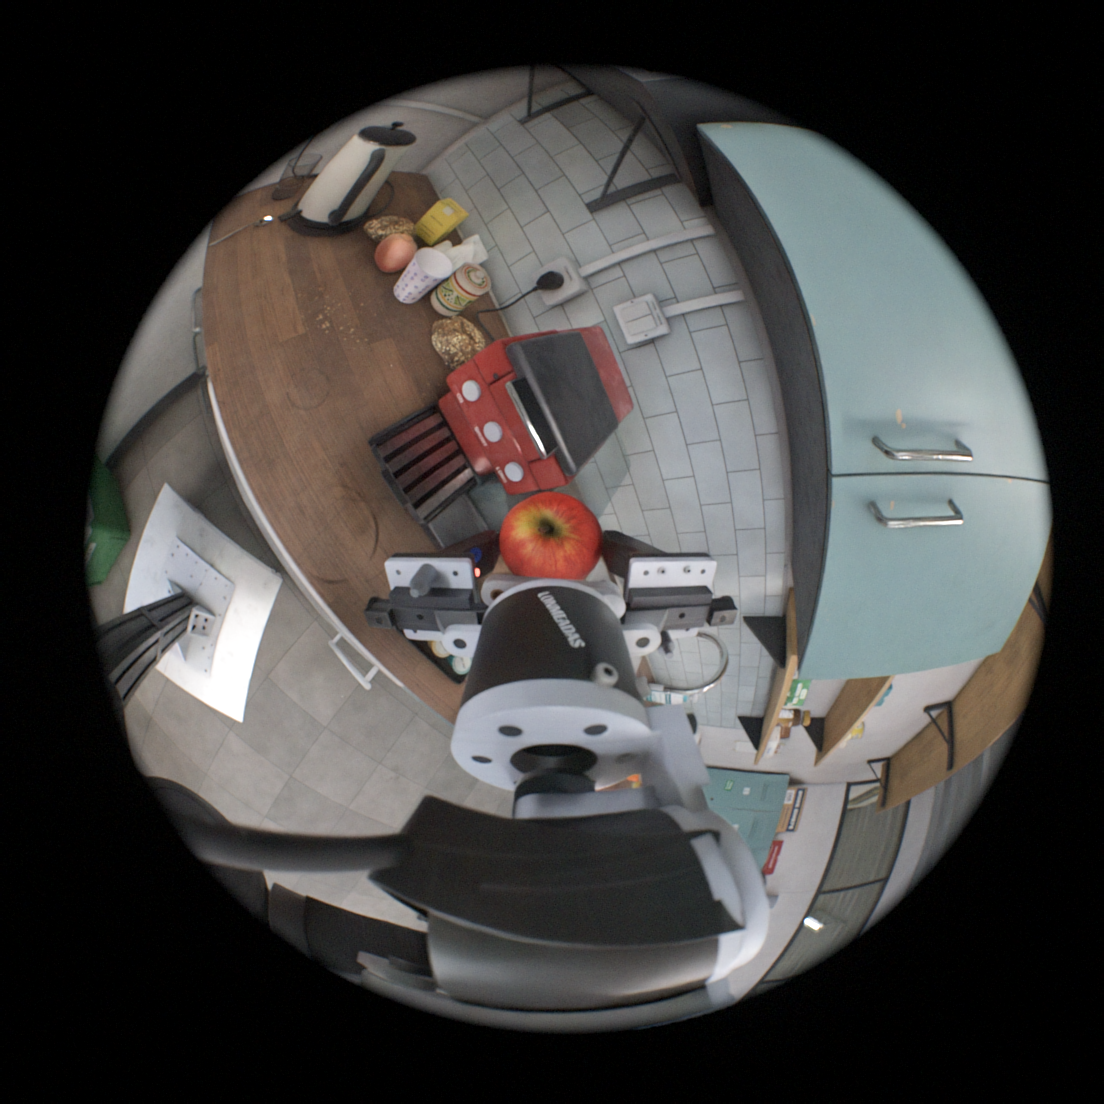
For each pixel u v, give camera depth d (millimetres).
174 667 190
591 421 292
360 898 506
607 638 86
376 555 369
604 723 62
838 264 94
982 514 96
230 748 416
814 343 166
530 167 260
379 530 374
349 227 203
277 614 754
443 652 415
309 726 768
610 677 66
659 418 583
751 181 75
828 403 188
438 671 437
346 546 332
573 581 117
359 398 334
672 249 339
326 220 149
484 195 334
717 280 347
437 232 341
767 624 736
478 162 251
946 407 94
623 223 331
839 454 208
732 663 954
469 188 318
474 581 136
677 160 138
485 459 446
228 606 372
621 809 56
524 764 75
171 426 284
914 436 141
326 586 305
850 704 638
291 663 771
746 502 602
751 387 452
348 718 927
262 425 219
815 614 331
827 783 1372
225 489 571
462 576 130
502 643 80
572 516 184
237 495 620
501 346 213
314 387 273
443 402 404
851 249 72
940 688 457
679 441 595
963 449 90
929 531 171
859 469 202
